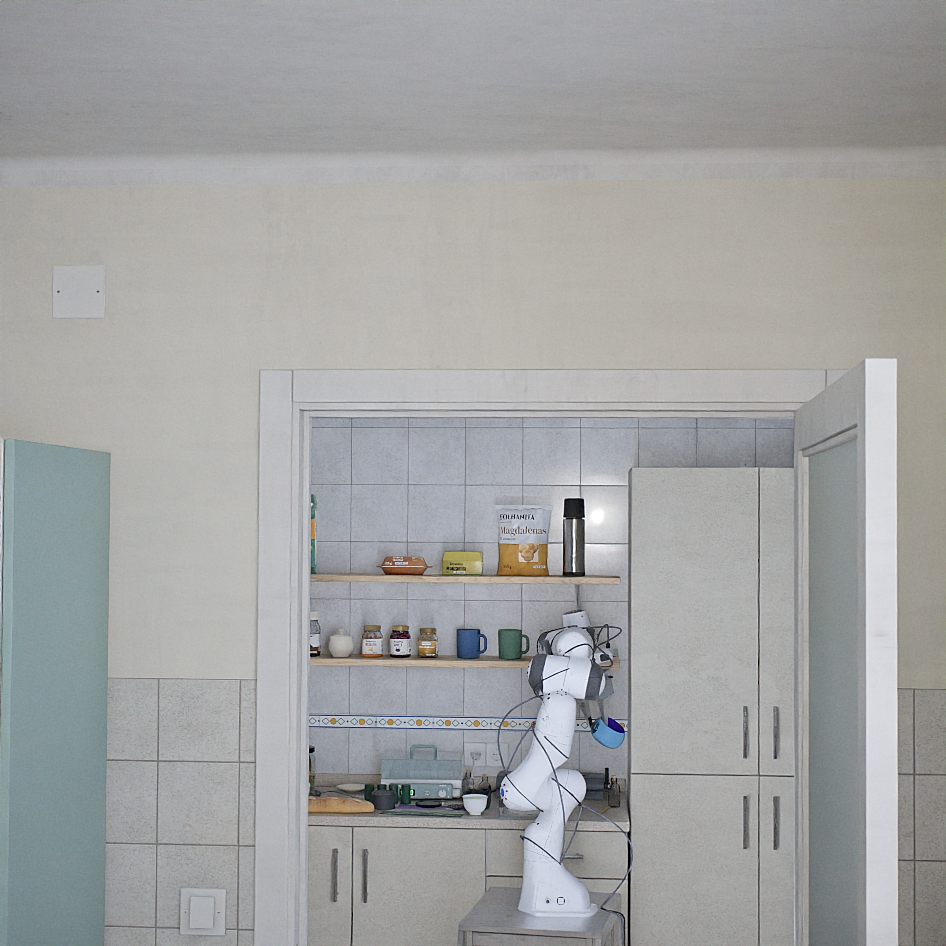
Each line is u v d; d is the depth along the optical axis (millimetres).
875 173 2900
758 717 5450
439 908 4991
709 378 2900
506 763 5509
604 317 2929
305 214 2976
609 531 5523
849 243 2900
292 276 2974
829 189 2905
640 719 5050
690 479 5062
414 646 5561
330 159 2955
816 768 2655
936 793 2856
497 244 2948
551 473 5544
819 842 2607
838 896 2349
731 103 2577
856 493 2160
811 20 2149
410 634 5563
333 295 2967
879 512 1945
